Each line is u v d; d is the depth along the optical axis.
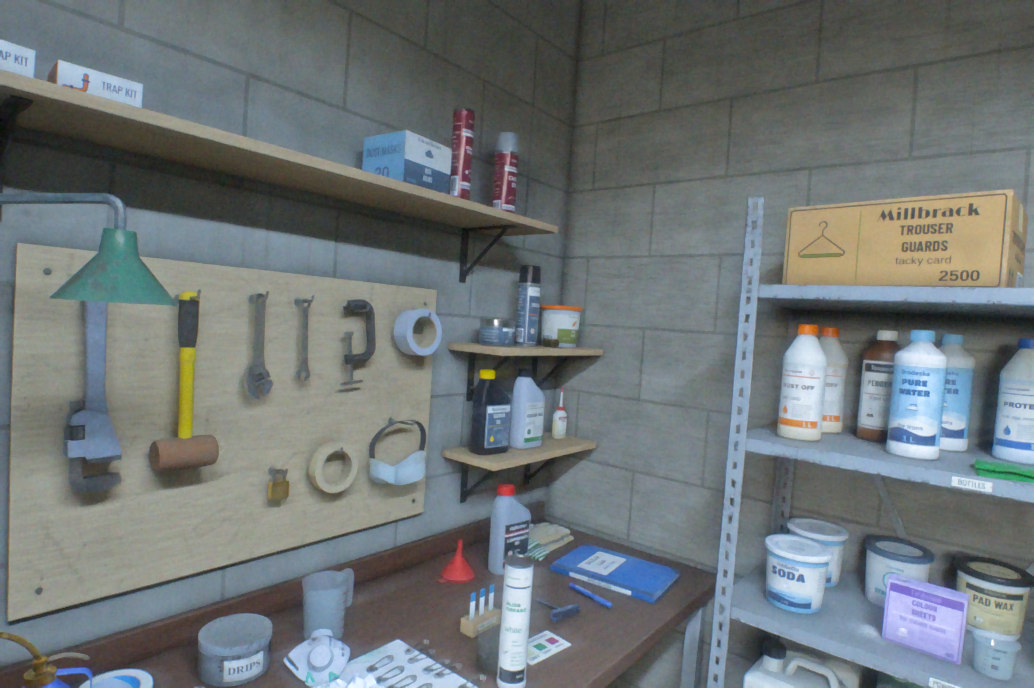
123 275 0.701
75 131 0.903
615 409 1.903
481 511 1.804
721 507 1.680
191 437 1.052
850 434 1.361
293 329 1.258
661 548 1.795
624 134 1.896
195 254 1.112
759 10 1.628
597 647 1.228
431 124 1.536
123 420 1.020
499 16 1.702
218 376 1.143
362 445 1.419
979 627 1.160
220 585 1.195
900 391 1.122
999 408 1.161
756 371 1.624
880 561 1.265
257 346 1.161
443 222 1.570
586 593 1.456
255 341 1.158
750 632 1.622
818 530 1.388
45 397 0.931
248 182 1.179
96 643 1.010
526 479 1.961
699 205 1.734
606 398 1.925
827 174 1.516
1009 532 1.270
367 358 1.367
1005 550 1.274
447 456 1.636
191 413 1.051
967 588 1.182
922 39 1.384
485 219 1.480
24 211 0.908
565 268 2.035
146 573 1.066
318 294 1.298
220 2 1.109
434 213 1.442
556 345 1.765
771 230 1.603
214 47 1.108
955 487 0.998
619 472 1.891
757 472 1.618
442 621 1.293
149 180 1.041
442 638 1.224
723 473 1.678
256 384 1.159
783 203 1.584
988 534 1.294
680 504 1.758
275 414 1.241
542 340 1.860
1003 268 1.013
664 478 1.792
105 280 0.687
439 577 1.514
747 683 1.278
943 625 1.063
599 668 1.152
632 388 1.866
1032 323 1.251
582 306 1.989
